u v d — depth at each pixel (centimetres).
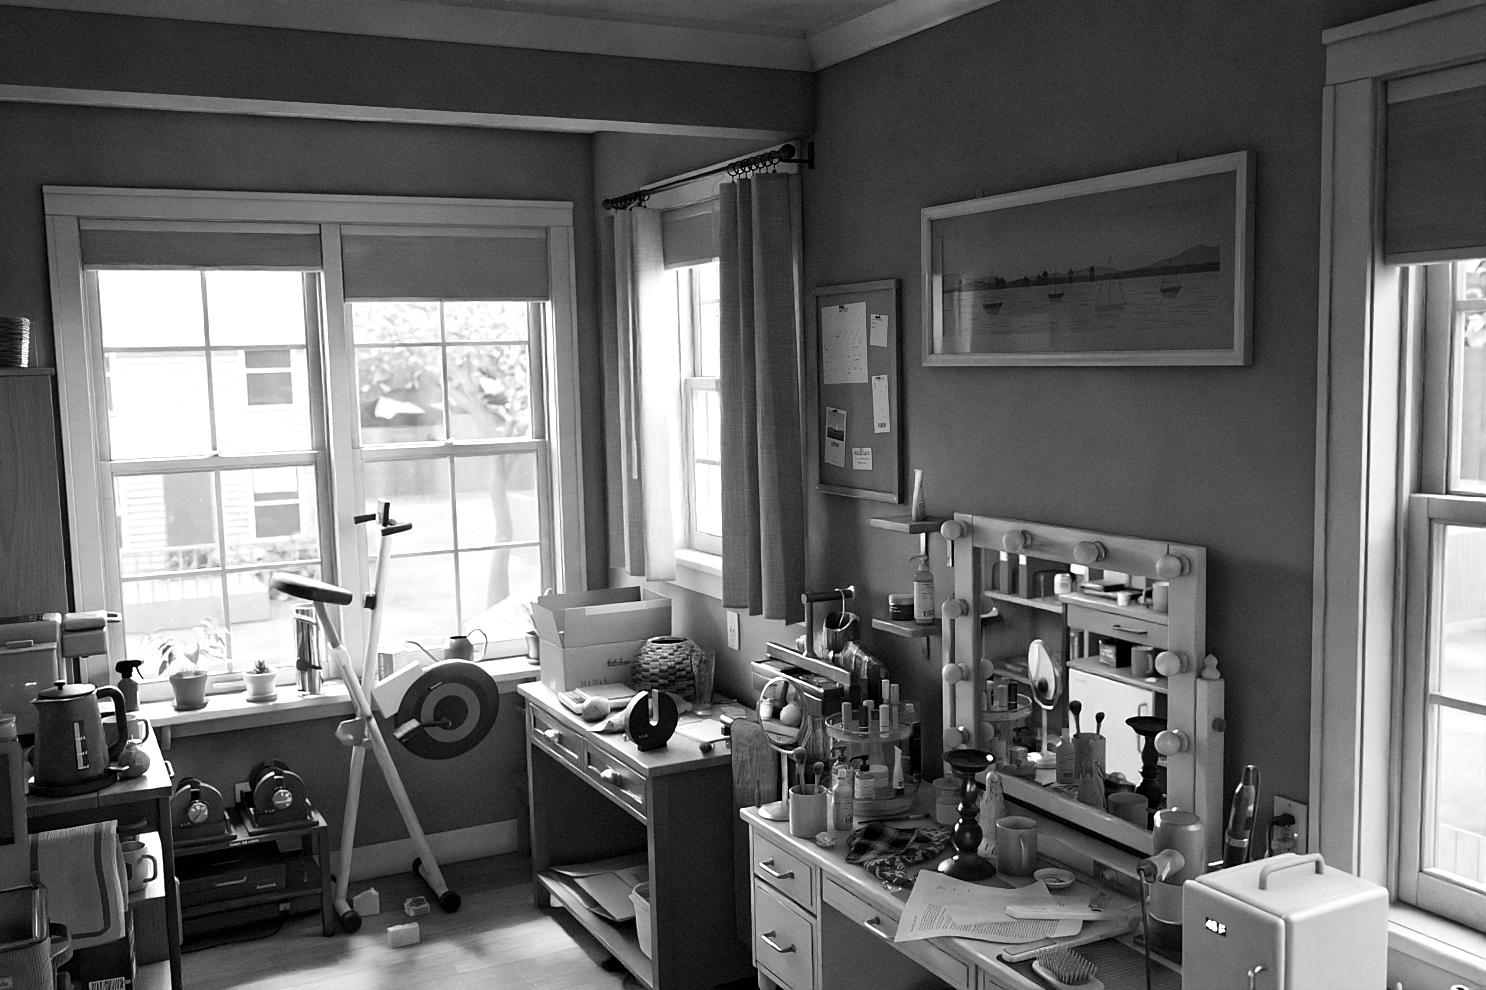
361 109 312.2
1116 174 260.4
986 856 280.6
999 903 256.0
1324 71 220.5
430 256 478.5
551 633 434.7
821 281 363.7
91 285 440.1
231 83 295.3
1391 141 212.3
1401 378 219.3
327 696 458.9
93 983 313.9
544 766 450.7
